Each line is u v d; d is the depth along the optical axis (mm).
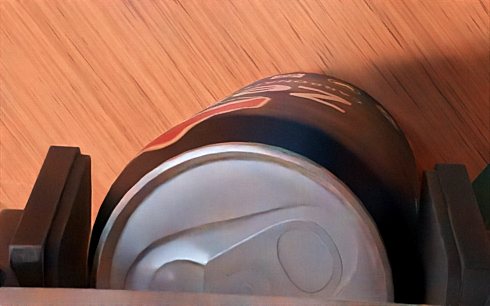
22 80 333
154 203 211
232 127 212
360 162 213
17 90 334
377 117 282
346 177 208
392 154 254
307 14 321
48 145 335
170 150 213
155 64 328
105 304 152
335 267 208
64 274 200
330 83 295
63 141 334
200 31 325
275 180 208
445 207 209
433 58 318
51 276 192
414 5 317
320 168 203
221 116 216
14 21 332
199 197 210
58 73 332
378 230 205
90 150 333
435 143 321
